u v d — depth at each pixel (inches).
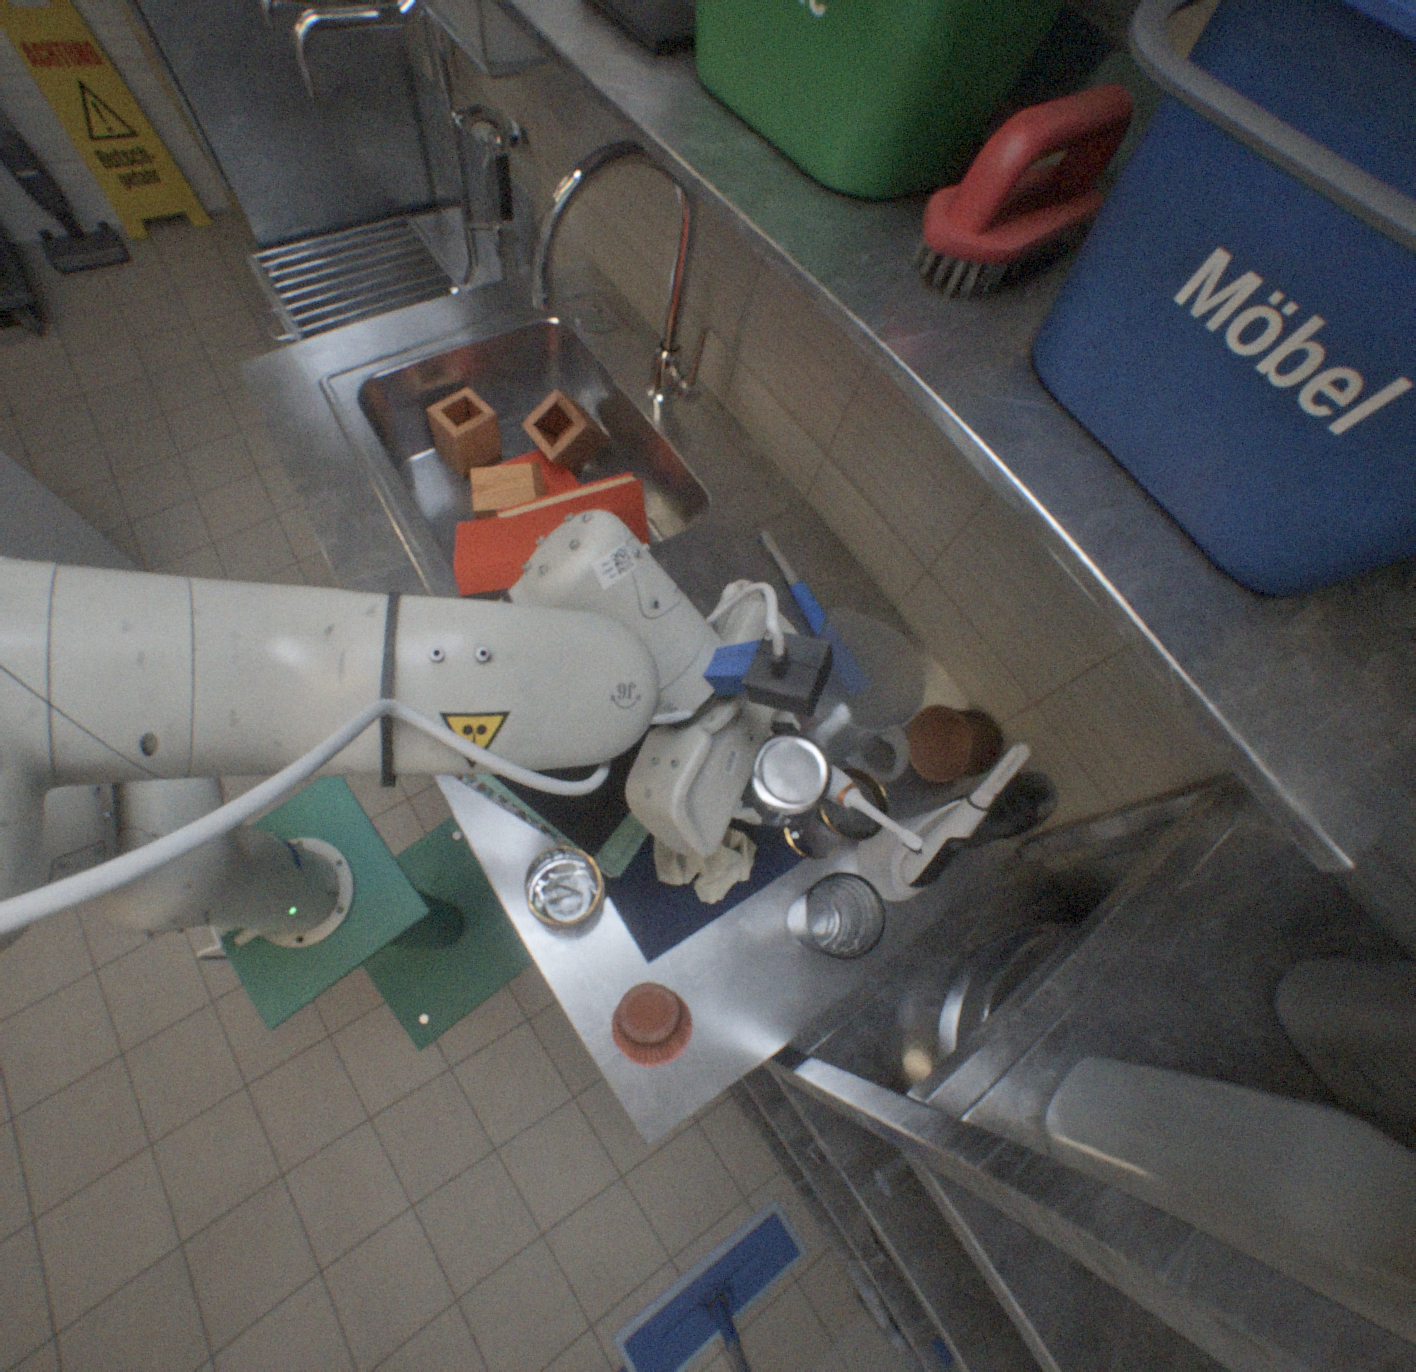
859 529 32.01
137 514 67.73
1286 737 10.32
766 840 26.80
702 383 37.06
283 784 6.12
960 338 13.33
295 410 32.49
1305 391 9.06
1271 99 7.97
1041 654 25.71
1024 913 29.97
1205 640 10.91
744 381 33.84
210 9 41.10
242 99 45.11
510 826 25.74
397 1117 49.52
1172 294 9.89
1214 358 9.85
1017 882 30.55
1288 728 10.40
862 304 13.27
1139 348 10.78
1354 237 7.95
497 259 52.37
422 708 9.64
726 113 16.13
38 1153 45.16
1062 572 23.01
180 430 73.01
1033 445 12.25
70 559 51.58
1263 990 17.07
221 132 45.90
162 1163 45.87
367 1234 45.99
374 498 30.91
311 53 45.16
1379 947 18.14
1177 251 9.53
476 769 10.40
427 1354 43.70
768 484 34.41
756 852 26.55
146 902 15.97
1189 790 21.45
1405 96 7.18
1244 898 18.16
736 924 25.44
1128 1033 16.08
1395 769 10.38
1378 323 8.14
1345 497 9.31
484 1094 51.22
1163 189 9.31
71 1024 48.50
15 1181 44.42
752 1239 48.75
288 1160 47.13
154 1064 48.27
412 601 10.02
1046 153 11.76
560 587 13.88
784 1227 49.44
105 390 73.90
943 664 31.38
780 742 20.45
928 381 12.52
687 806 16.80
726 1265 47.78
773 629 13.20
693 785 17.31
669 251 33.33
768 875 26.24
